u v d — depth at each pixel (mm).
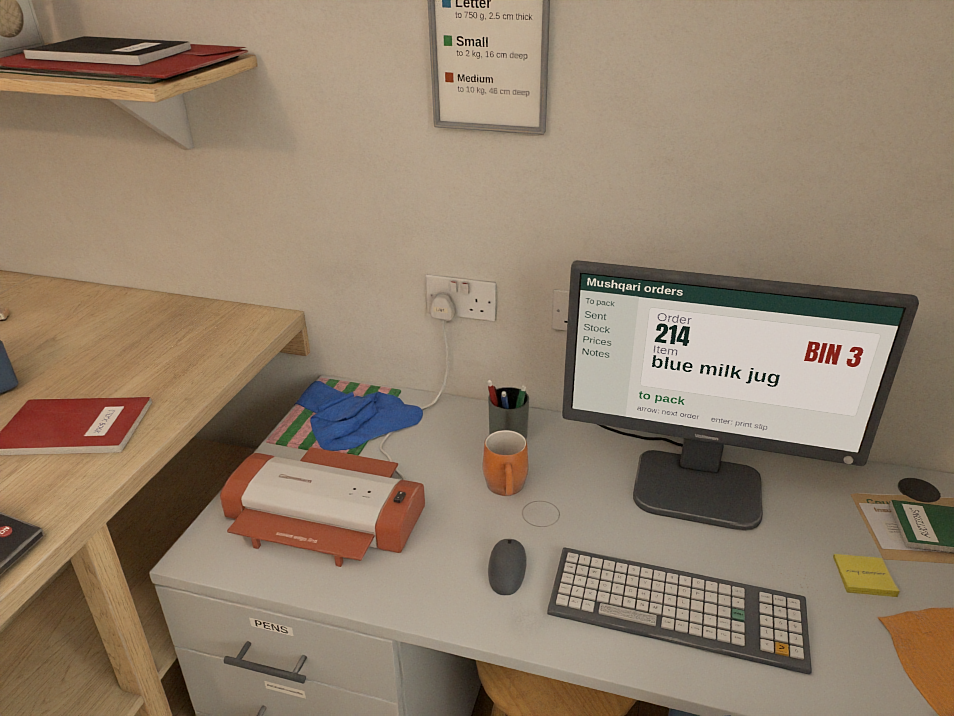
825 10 1119
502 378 1608
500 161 1369
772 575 1217
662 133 1267
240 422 1898
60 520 1109
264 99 1437
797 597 1155
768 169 1250
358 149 1434
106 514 1151
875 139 1186
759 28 1153
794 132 1212
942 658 1086
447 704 1560
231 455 1873
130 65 1218
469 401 1640
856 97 1164
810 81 1170
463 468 1448
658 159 1290
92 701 1309
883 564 1226
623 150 1299
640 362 1284
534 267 1456
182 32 1415
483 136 1354
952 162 1173
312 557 1257
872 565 1224
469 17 1248
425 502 1368
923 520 1299
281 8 1341
